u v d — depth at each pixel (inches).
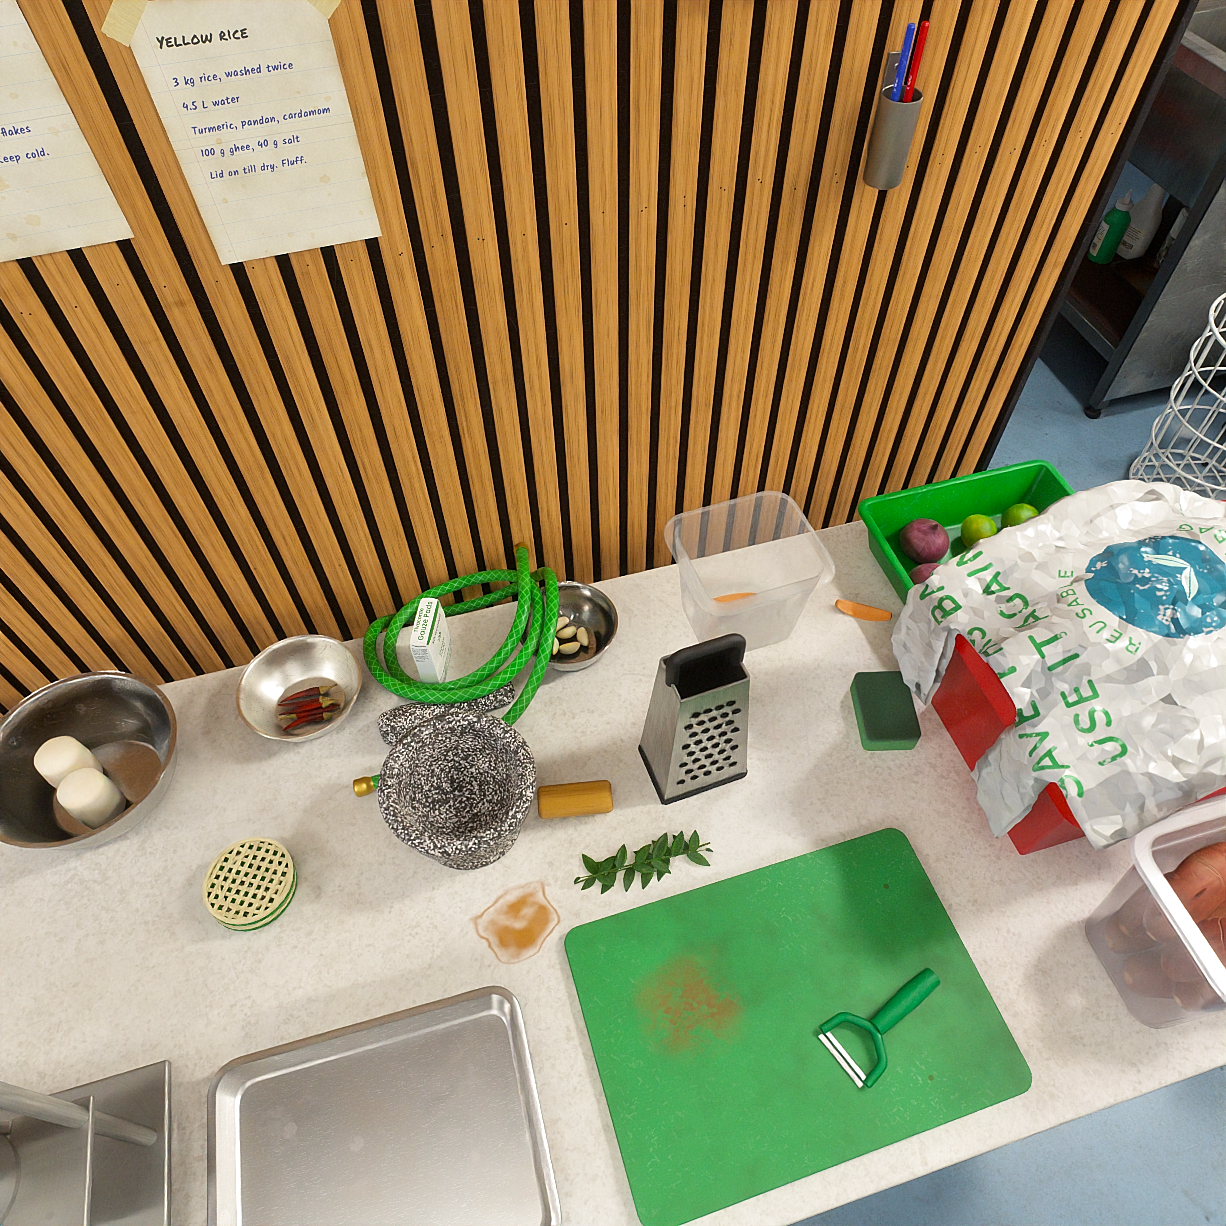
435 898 38.66
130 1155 32.48
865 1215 55.89
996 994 36.13
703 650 34.45
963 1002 35.52
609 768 42.25
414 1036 35.35
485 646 46.45
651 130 33.19
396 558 47.16
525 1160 32.83
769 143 34.92
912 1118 33.15
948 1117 33.16
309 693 44.46
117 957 37.31
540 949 37.35
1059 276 45.53
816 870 38.76
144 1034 35.54
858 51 33.09
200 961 37.19
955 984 35.93
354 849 40.00
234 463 40.08
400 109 30.19
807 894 38.14
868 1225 55.59
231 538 43.46
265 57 27.85
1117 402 100.57
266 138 29.65
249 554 43.98
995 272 43.46
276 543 43.92
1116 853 39.57
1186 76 81.01
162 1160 32.37
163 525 41.07
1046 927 37.69
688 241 37.29
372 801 41.37
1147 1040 35.08
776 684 44.92
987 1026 34.99
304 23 27.45
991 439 54.19
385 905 38.50
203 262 32.30
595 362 40.85
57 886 39.13
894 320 44.03
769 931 37.24
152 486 39.42
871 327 43.96
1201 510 38.42
